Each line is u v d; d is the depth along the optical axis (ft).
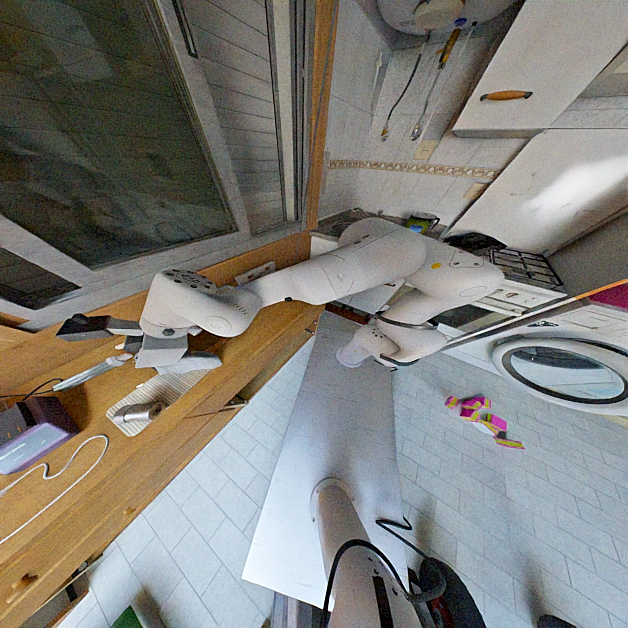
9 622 1.167
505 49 1.534
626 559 2.144
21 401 1.228
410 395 3.525
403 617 0.568
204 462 2.639
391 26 1.893
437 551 2.128
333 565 0.737
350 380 2.040
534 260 3.067
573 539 2.242
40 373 1.470
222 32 1.394
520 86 1.627
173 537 2.121
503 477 2.659
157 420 1.218
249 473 2.570
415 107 2.568
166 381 1.412
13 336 1.199
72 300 1.341
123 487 1.266
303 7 1.422
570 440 3.060
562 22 1.355
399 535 1.116
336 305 5.545
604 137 2.016
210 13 1.298
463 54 2.088
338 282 0.611
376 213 3.999
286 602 1.443
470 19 1.728
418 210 3.556
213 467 2.602
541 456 2.873
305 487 1.369
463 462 2.772
